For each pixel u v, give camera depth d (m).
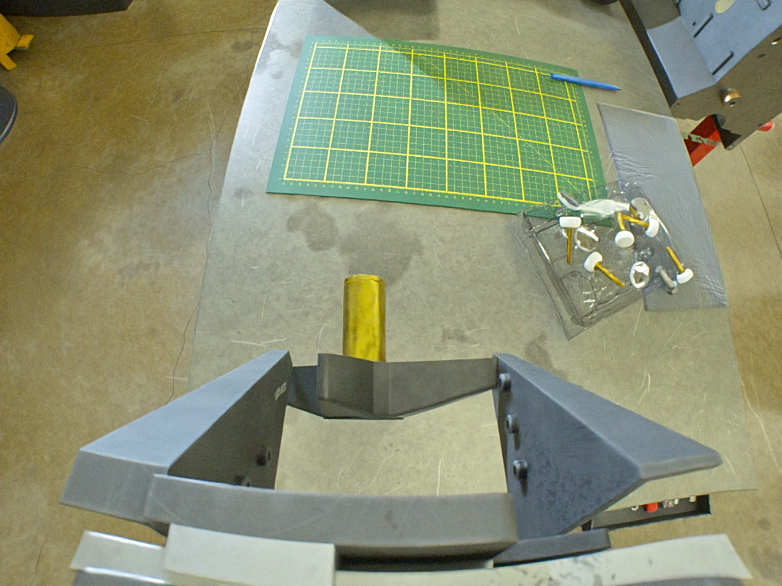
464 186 0.508
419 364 0.142
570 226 0.436
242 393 0.097
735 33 0.525
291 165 0.507
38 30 1.767
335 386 0.124
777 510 1.129
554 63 0.606
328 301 0.454
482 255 0.481
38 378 1.167
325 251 0.473
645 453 0.061
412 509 0.050
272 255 0.468
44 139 1.507
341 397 0.125
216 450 0.077
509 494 0.052
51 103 1.582
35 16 1.803
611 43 0.646
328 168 0.507
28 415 1.121
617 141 0.556
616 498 0.063
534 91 0.575
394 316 0.452
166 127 1.532
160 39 1.728
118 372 1.203
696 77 0.596
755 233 1.527
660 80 0.666
